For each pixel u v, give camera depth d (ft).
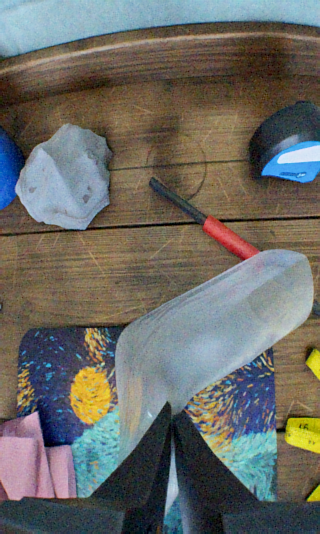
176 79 0.990
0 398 0.840
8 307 0.895
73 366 0.827
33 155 0.853
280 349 0.779
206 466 0.231
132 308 0.849
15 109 1.053
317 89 0.924
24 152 1.005
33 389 0.826
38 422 0.742
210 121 0.941
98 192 0.849
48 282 0.895
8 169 0.877
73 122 1.003
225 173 0.899
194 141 0.933
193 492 0.209
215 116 0.943
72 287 0.883
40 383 0.828
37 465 0.692
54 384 0.823
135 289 0.859
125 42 0.848
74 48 0.868
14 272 0.916
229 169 0.900
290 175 0.803
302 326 0.784
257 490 0.706
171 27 0.840
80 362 0.827
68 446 0.757
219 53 0.879
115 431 0.779
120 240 0.894
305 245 0.826
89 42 0.866
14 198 0.972
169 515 0.719
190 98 0.967
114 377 0.808
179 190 0.905
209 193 0.892
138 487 0.207
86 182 0.814
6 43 0.851
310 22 0.790
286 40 0.809
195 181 0.905
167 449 0.296
